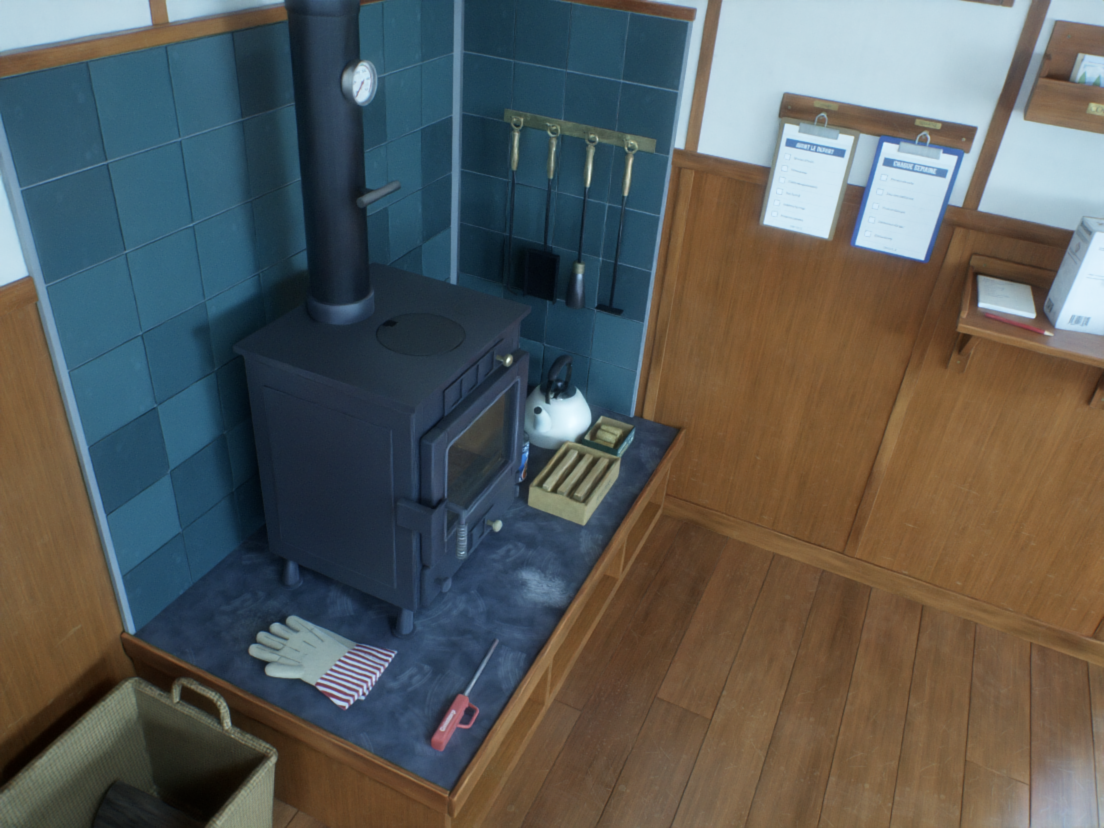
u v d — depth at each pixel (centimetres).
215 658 168.3
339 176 149.4
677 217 216.2
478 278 248.1
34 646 152.0
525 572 194.1
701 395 237.8
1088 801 191.3
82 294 137.5
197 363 165.2
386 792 157.5
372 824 165.4
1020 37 169.5
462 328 166.5
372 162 197.5
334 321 163.1
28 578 146.6
